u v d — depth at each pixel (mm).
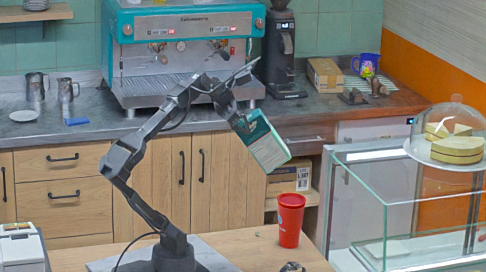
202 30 3849
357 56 4698
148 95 3798
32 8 3868
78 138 3677
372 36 4697
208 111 3981
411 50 4418
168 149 3858
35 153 3655
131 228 3919
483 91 3819
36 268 2172
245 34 3924
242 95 3950
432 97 4254
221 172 3983
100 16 4162
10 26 4026
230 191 4029
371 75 4522
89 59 4211
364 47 4702
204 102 3899
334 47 4641
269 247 2740
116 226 3891
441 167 2443
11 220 3711
